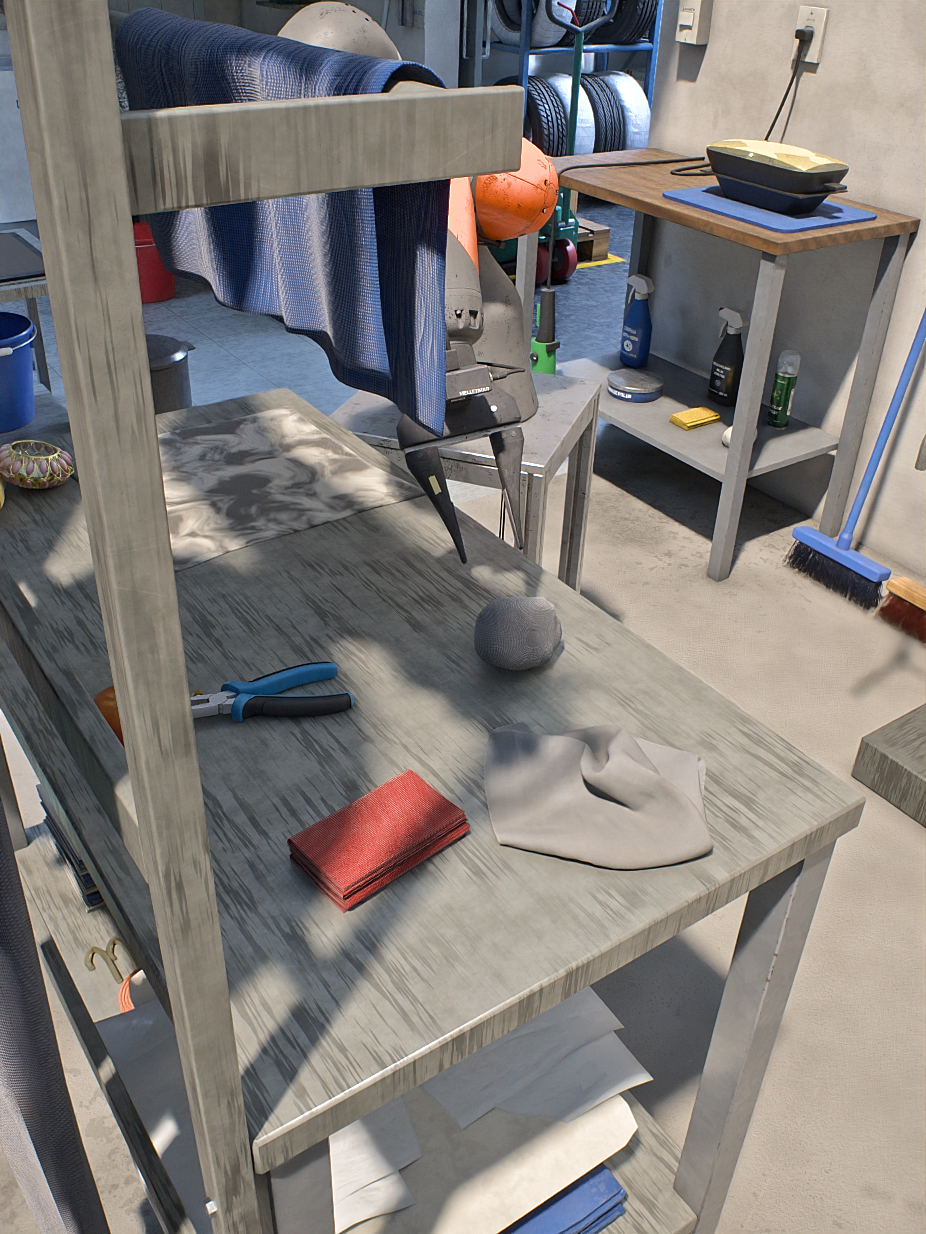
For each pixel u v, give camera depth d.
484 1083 1.218
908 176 2.570
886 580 2.682
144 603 0.429
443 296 0.529
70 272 0.354
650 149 3.167
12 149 4.250
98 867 0.826
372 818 0.845
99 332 0.369
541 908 0.806
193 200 0.375
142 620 0.432
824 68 2.667
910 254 2.626
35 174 0.349
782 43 2.743
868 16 2.531
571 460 2.048
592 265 5.193
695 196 2.628
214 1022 0.571
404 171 0.415
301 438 1.476
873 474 2.652
